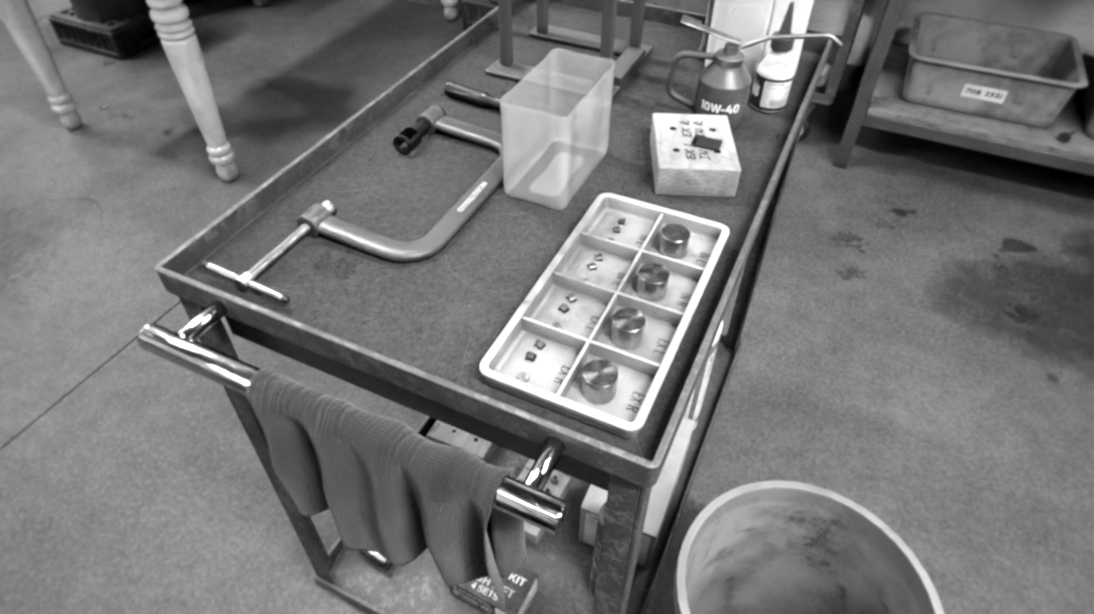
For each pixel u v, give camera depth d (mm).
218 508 1373
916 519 1358
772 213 1252
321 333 602
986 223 2029
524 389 563
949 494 1397
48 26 2990
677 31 1106
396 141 842
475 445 1285
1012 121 2010
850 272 1875
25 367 1630
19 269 1875
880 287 1833
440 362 611
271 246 723
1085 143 1938
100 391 1580
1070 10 2161
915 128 2054
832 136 2372
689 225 729
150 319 1743
